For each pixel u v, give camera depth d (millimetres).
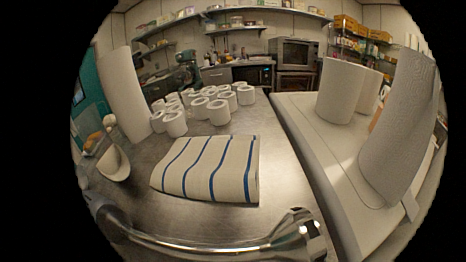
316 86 1766
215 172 165
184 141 245
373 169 170
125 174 129
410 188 116
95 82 567
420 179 112
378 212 120
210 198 141
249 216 134
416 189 101
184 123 272
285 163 204
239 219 130
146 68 1558
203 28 1458
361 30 1294
